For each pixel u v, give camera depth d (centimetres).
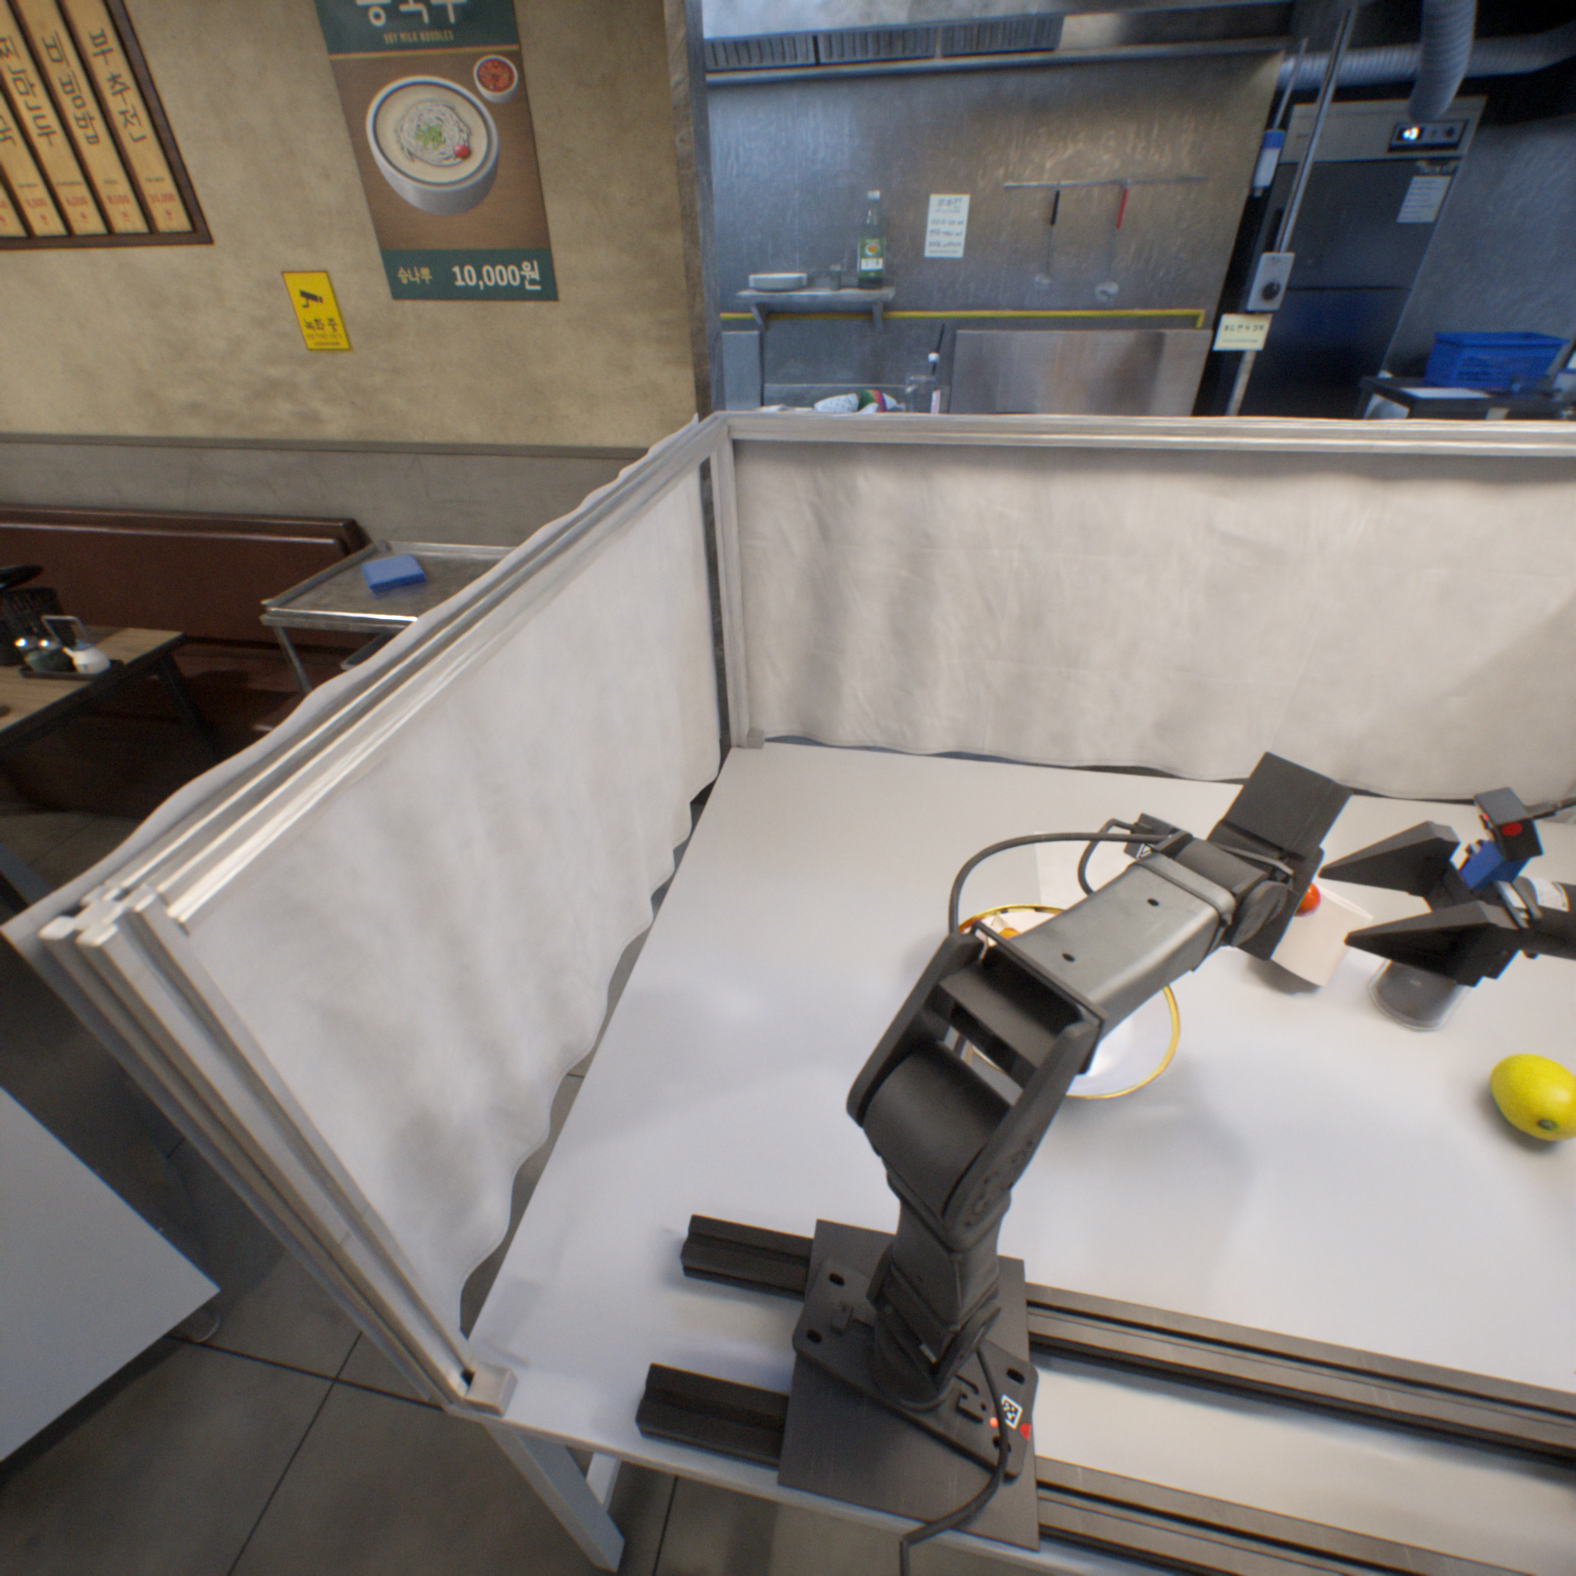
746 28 215.9
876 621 129.6
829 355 337.8
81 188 178.4
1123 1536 54.6
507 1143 78.0
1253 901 47.2
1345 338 438.6
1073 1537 55.2
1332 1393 60.9
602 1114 85.8
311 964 48.8
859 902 111.4
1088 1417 63.2
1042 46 258.8
